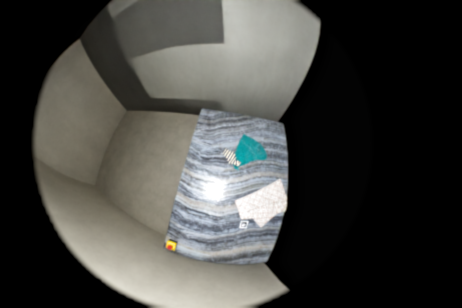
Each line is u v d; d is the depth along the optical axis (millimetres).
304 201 581
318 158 552
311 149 672
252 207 641
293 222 592
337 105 297
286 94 1044
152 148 1814
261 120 948
